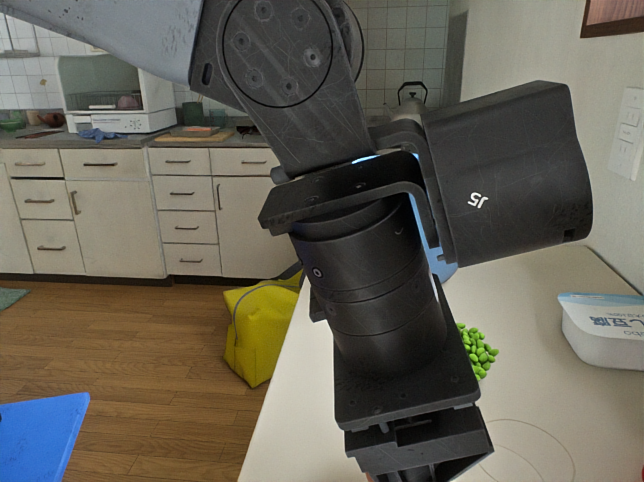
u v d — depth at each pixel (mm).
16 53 2468
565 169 177
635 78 639
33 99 2755
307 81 175
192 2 175
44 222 2398
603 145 724
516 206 183
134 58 188
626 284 626
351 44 174
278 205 219
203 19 179
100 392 1730
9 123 2410
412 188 195
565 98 174
